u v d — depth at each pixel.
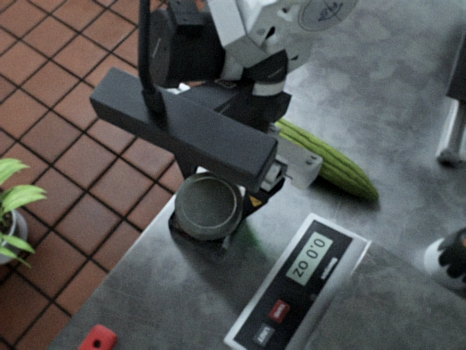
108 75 0.321
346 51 0.665
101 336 0.477
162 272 0.524
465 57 0.617
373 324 0.456
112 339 0.477
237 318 0.504
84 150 1.570
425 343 0.449
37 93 1.665
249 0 0.329
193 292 0.515
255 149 0.294
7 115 1.624
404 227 0.552
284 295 0.489
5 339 1.310
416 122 0.616
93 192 1.506
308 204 0.563
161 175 1.537
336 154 0.551
